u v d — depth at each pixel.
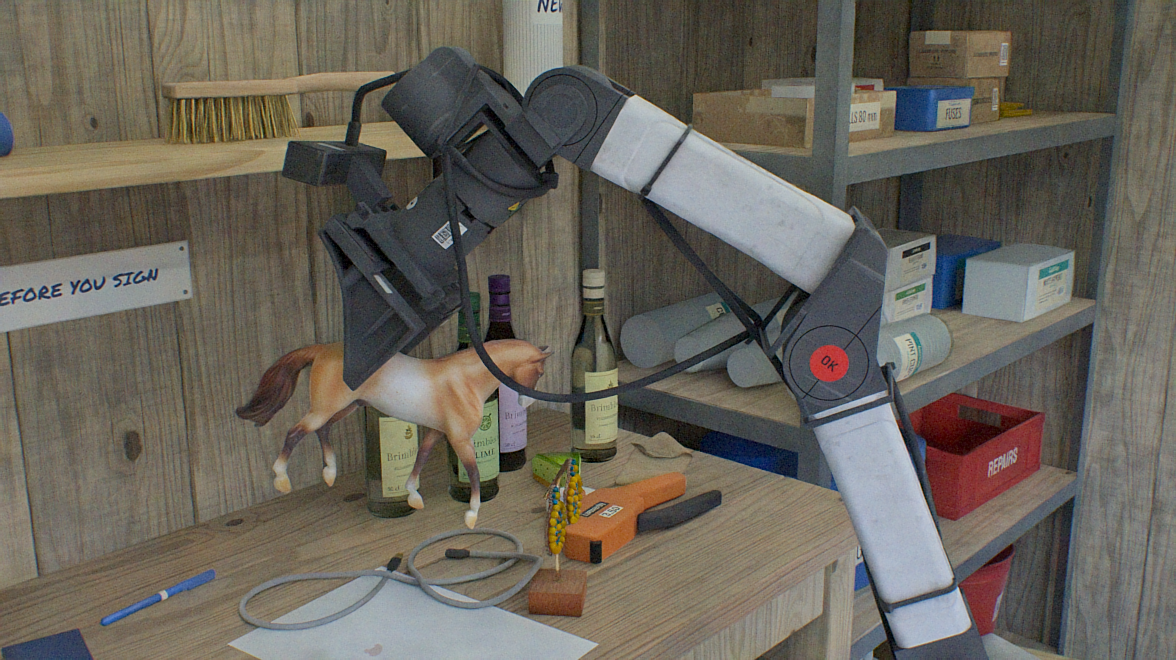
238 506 1.483
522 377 0.915
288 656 1.117
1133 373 2.441
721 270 2.187
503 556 1.311
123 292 1.320
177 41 1.321
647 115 0.795
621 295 1.981
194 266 1.382
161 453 1.391
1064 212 2.475
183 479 1.418
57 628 1.173
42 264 1.248
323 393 0.868
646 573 1.288
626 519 1.353
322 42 1.462
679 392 1.801
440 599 1.218
